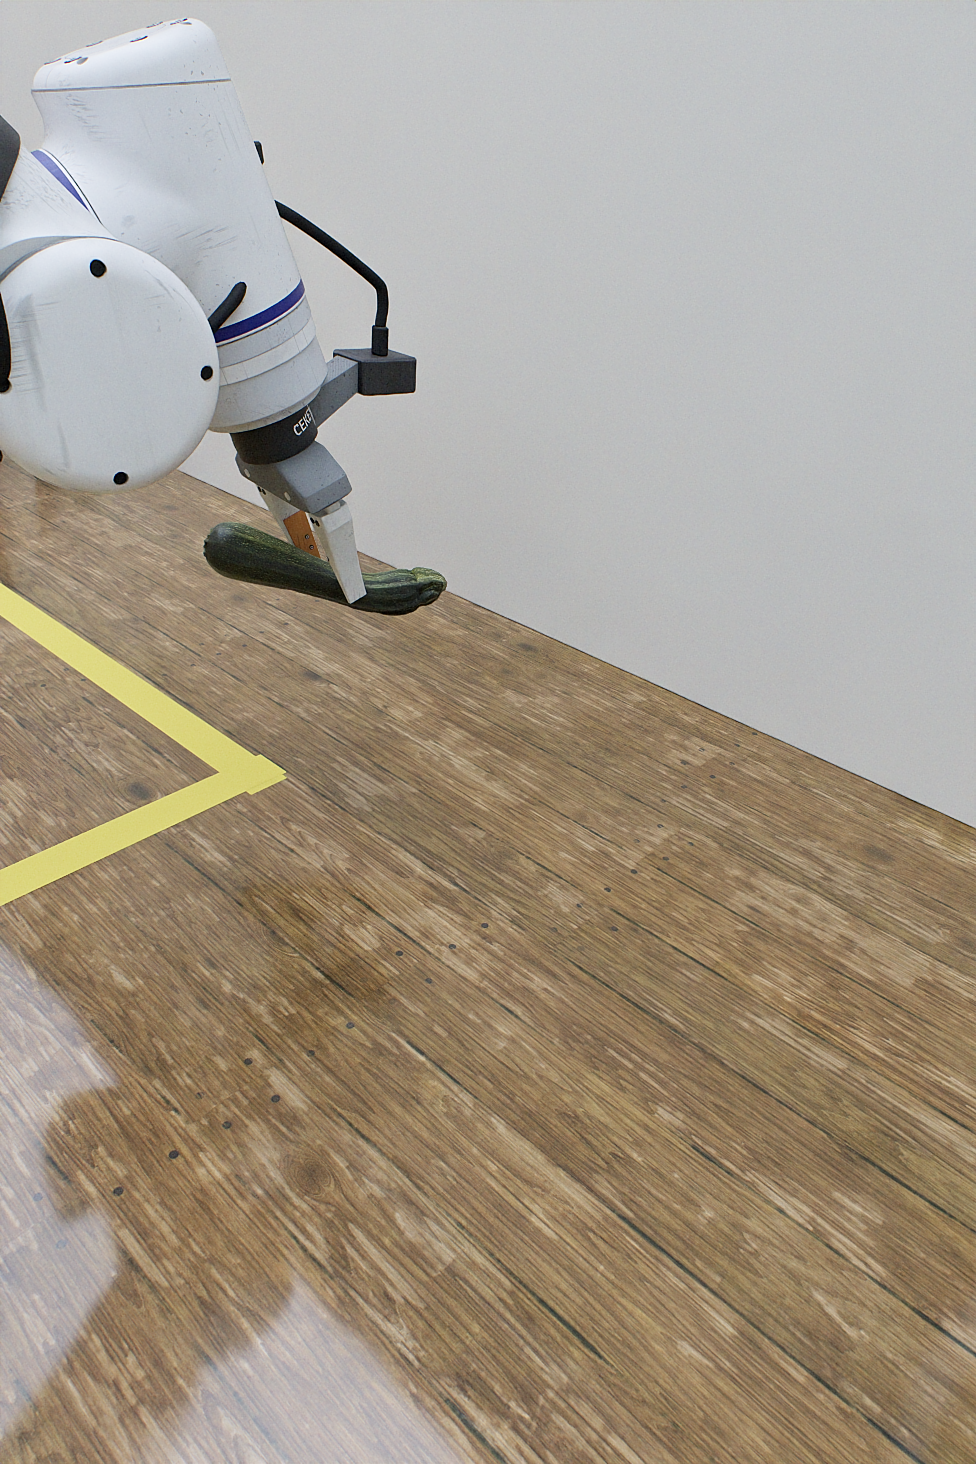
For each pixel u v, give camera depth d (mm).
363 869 696
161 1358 421
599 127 791
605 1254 472
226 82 525
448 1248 470
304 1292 448
